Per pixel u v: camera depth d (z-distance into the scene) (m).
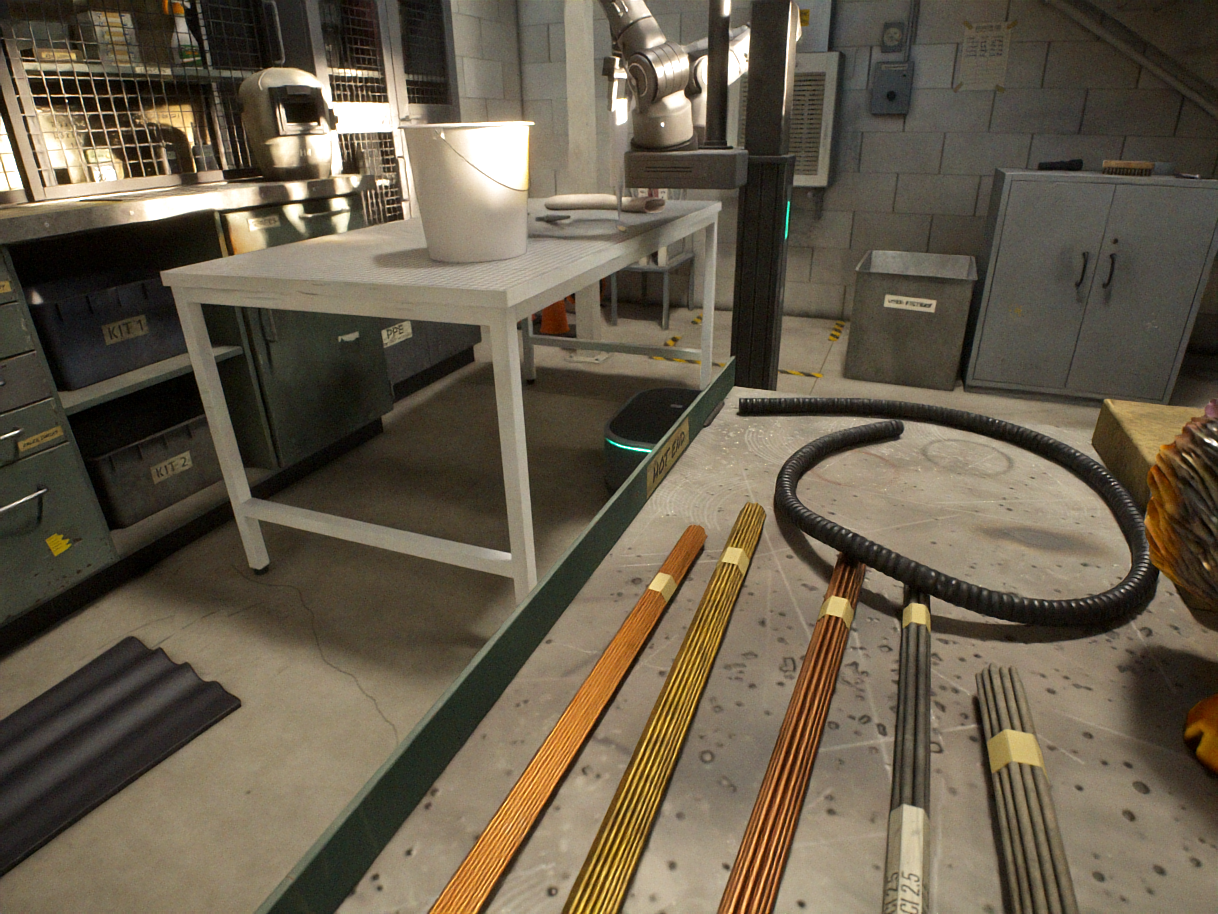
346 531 1.575
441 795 0.261
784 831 0.232
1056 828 0.223
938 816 0.247
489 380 3.142
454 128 1.289
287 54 2.206
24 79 1.548
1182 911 0.210
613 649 0.317
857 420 0.587
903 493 0.469
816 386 2.992
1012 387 2.809
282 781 1.199
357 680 1.429
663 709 0.280
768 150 1.620
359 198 2.228
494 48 3.859
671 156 1.548
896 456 0.522
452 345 3.137
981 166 3.420
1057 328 2.656
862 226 3.755
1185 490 0.258
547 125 4.209
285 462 2.115
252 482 2.035
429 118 2.743
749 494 0.473
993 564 0.391
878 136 3.547
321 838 0.212
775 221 1.672
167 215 1.615
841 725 0.288
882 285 2.854
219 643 1.536
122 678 1.404
